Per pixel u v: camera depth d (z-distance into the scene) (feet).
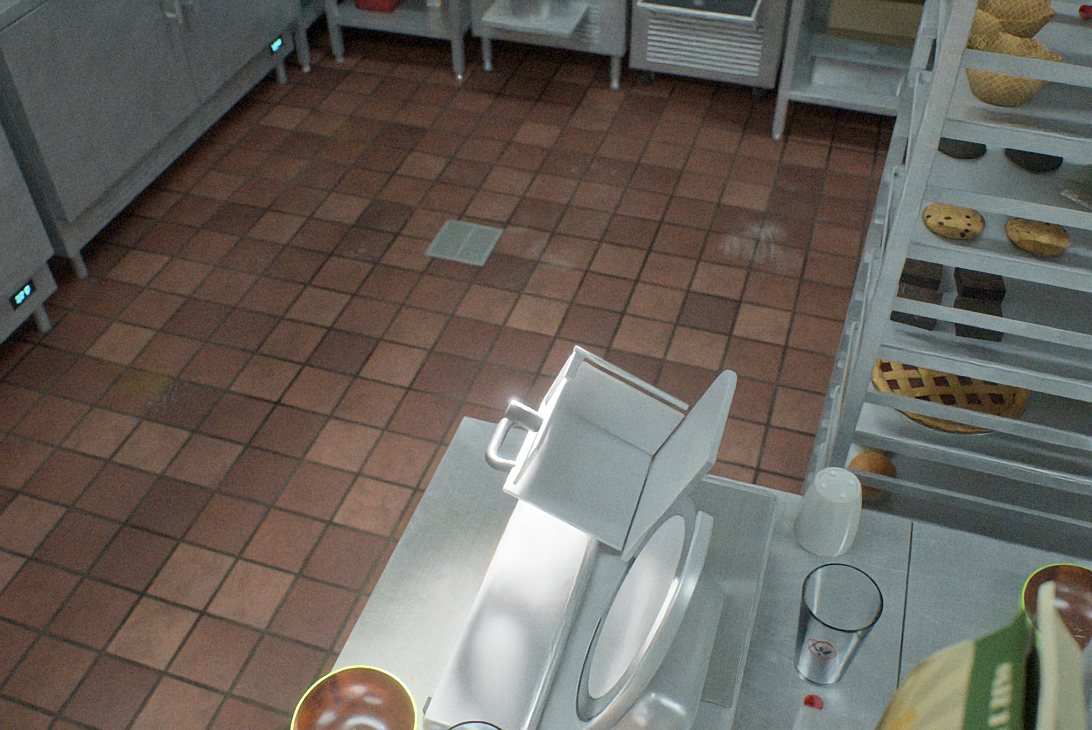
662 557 3.349
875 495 5.270
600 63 13.709
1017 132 3.632
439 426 8.939
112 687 7.147
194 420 9.012
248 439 8.845
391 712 3.814
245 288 10.331
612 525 4.026
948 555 4.355
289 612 7.590
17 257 8.930
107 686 7.152
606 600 3.887
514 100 13.007
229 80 12.025
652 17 12.314
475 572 4.316
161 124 10.732
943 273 4.923
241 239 10.939
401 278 10.422
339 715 3.817
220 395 9.240
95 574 7.838
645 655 2.964
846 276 10.396
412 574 4.310
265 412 9.076
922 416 4.825
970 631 4.086
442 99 13.042
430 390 9.259
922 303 4.255
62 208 9.605
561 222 11.095
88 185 9.856
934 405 4.604
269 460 8.670
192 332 9.855
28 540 8.074
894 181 5.490
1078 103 3.881
